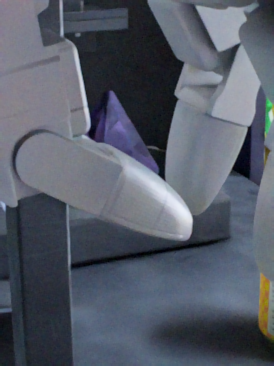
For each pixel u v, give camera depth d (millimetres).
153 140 1054
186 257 773
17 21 210
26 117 218
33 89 217
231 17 263
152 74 1030
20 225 421
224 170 279
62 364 451
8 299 700
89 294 708
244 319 666
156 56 1026
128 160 240
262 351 621
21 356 451
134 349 626
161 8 266
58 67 218
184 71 289
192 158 277
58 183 227
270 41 211
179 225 247
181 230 248
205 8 259
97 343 635
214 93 272
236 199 905
